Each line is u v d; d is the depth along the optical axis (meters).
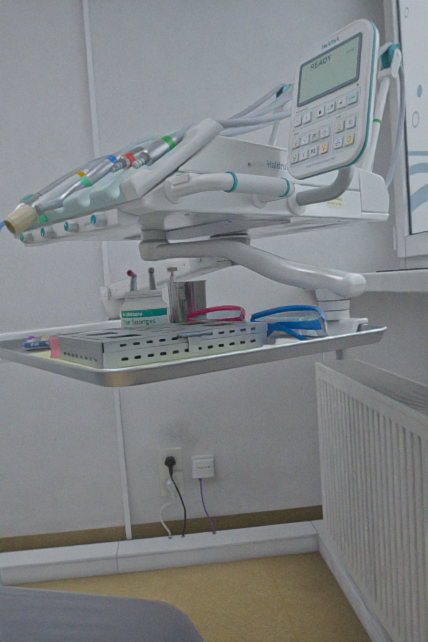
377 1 1.959
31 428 1.942
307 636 1.475
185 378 1.980
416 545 1.079
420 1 1.705
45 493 1.961
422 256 1.830
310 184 0.842
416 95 1.786
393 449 1.151
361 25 0.683
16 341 0.850
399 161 1.895
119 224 0.665
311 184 0.843
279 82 1.946
